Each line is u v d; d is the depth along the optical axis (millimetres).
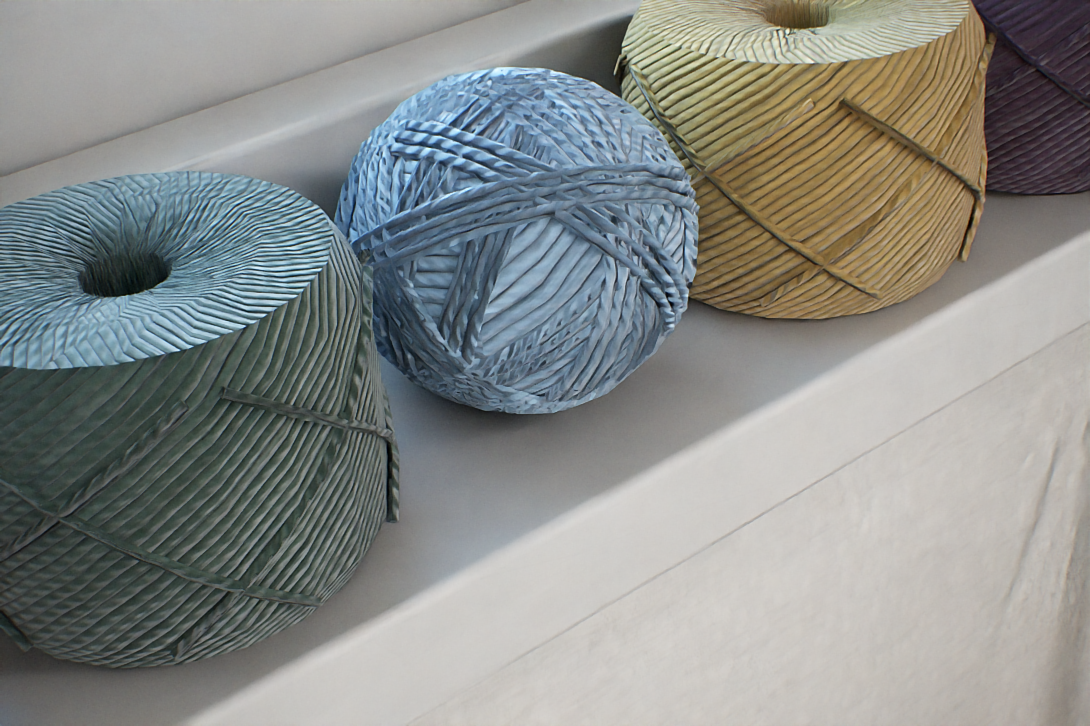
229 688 317
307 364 305
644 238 356
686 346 413
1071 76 446
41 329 298
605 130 360
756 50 392
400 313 357
